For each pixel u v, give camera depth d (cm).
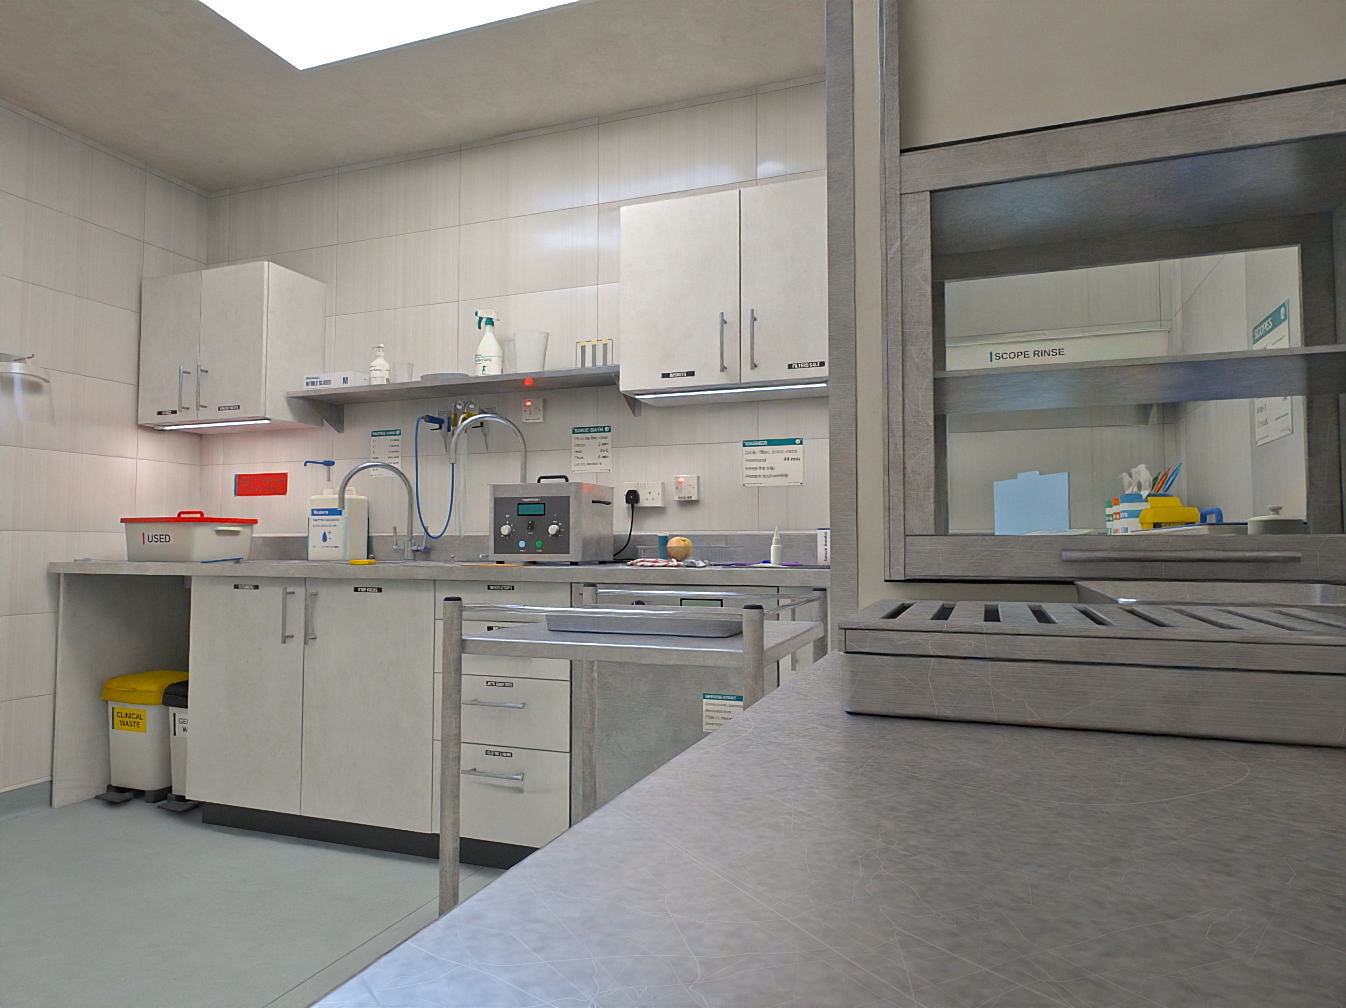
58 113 308.1
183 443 363.3
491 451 319.7
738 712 220.1
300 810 268.9
